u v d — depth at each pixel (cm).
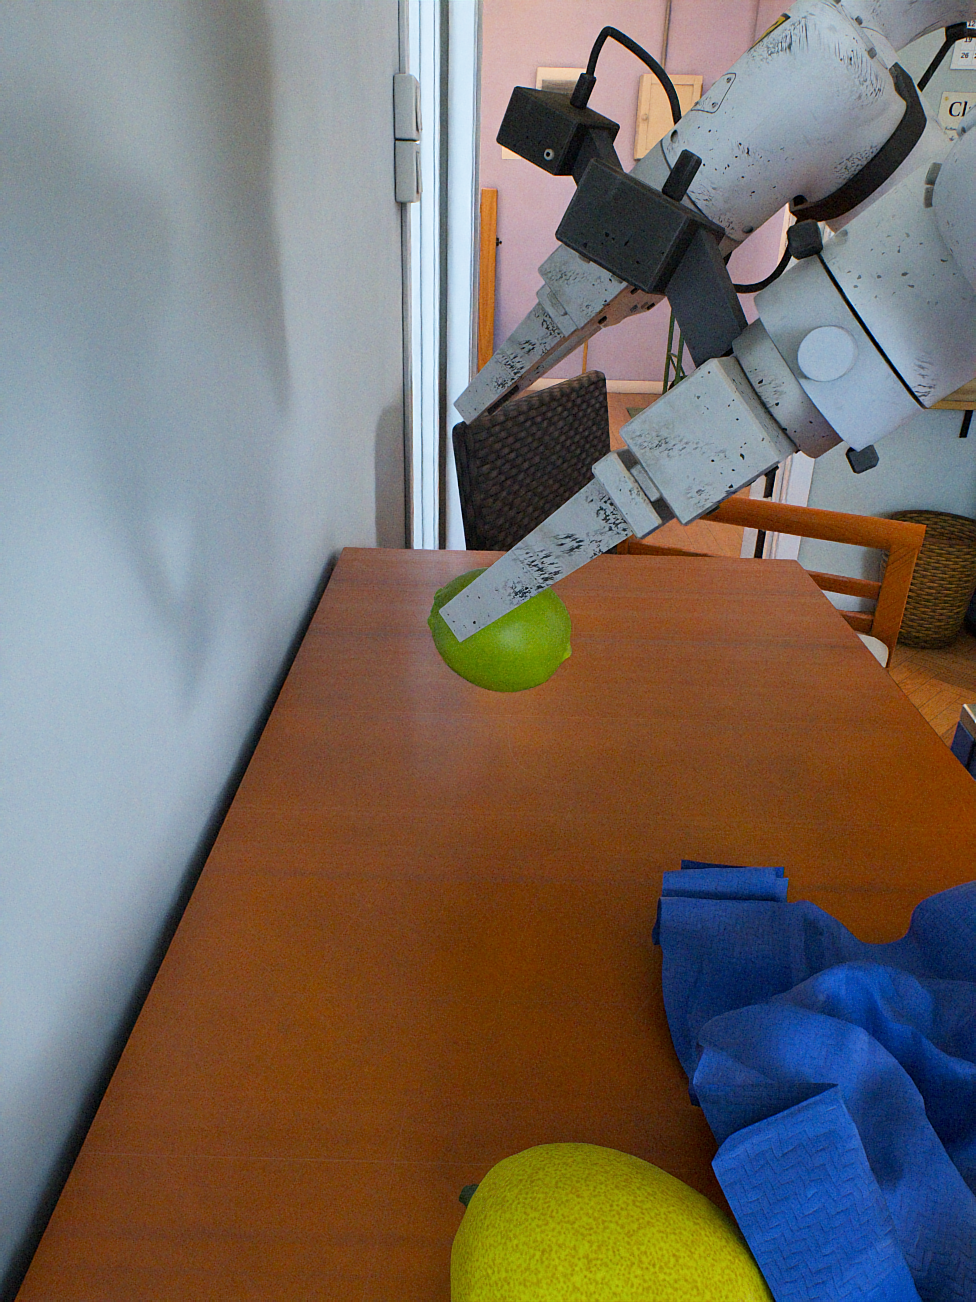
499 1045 37.9
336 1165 33.1
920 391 34.3
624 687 65.7
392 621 74.8
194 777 48.6
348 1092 35.8
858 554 261.5
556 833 50.5
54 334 31.8
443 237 227.3
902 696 65.5
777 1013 31.9
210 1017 38.8
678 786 54.8
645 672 67.9
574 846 49.6
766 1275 23.7
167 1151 33.4
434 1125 34.6
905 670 235.0
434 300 224.4
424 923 44.1
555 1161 25.7
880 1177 27.6
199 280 47.2
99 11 34.7
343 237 90.8
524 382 67.0
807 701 64.5
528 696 64.2
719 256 38.6
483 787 54.3
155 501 41.9
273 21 60.9
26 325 29.9
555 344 59.7
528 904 45.4
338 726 60.0
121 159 37.0
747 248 478.8
